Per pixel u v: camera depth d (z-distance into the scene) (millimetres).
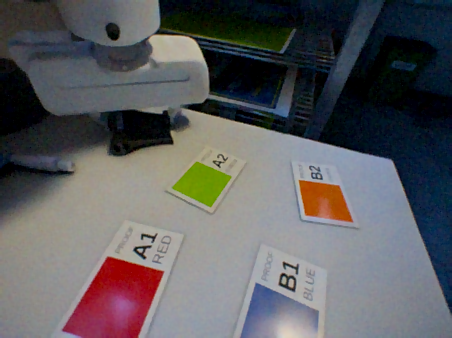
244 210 245
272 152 324
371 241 229
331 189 276
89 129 328
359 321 176
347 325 173
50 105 252
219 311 173
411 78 2353
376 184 292
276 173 292
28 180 250
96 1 167
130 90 266
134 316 164
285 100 662
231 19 745
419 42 2401
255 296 181
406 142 2034
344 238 229
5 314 161
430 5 2241
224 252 208
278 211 247
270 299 180
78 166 272
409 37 2448
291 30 697
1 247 195
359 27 360
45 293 172
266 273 195
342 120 2234
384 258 217
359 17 353
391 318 179
